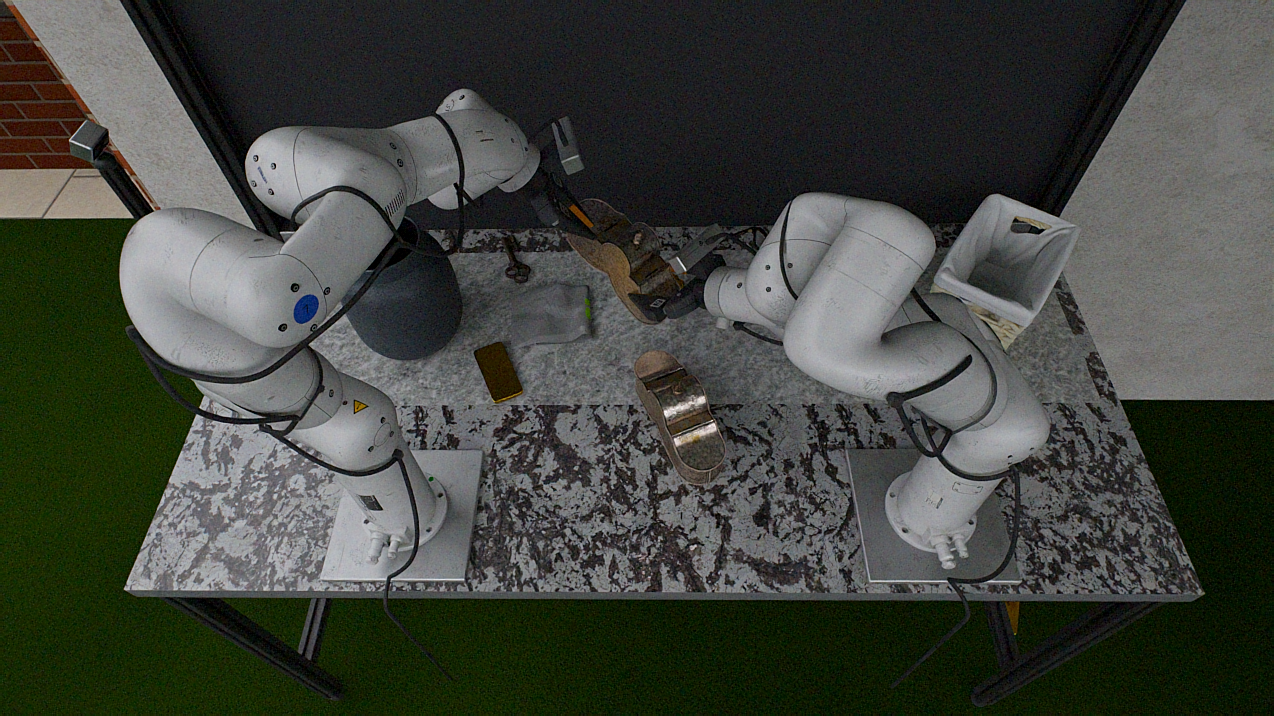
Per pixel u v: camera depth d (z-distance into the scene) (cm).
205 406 125.1
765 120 126.2
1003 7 109.7
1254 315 180.4
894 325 82.9
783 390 123.3
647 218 144.8
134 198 102.4
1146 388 206.6
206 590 106.6
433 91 122.6
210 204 160.1
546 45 115.7
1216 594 178.9
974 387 72.3
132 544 195.2
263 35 115.0
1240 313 180.0
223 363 66.8
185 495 115.4
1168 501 193.2
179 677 175.2
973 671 170.5
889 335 71.5
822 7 110.1
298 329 61.7
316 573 107.4
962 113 124.5
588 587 105.0
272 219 141.5
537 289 135.9
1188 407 209.4
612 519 110.9
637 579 105.4
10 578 190.7
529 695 170.5
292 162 64.3
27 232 266.5
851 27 112.6
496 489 114.4
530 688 171.3
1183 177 147.4
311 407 77.2
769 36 114.0
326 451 86.7
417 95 123.3
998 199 128.1
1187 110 135.1
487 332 132.4
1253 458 199.6
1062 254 120.0
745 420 120.2
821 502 111.4
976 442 84.3
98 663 177.6
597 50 116.3
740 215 143.8
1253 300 176.1
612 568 106.5
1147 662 170.5
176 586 106.9
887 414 120.0
